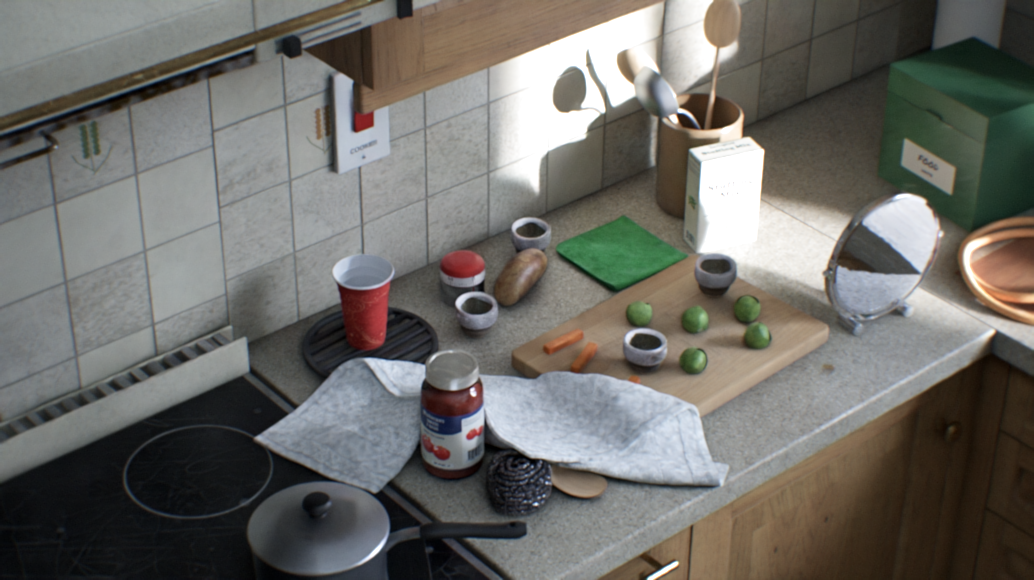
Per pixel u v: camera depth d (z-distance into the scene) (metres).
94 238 2.420
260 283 2.631
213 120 2.461
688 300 2.718
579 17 2.376
